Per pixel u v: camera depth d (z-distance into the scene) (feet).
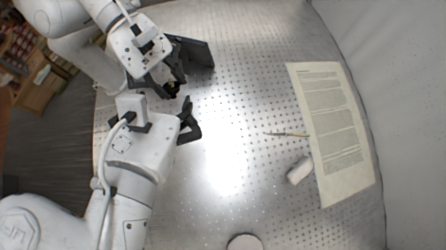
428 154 0.917
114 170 0.460
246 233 1.390
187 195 1.464
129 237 0.364
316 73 1.917
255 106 1.741
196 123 0.809
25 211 0.178
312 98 1.811
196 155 1.573
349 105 1.828
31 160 3.483
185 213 1.414
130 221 0.393
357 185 1.551
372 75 1.587
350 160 1.631
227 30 2.020
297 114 1.746
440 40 0.632
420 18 0.746
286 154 1.621
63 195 3.372
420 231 0.872
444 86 0.691
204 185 1.500
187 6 2.143
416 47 0.896
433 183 0.832
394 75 1.269
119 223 0.363
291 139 1.666
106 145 0.375
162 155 0.603
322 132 1.704
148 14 2.081
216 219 1.417
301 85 1.849
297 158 1.615
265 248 1.349
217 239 1.360
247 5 2.205
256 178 1.544
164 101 1.704
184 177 1.509
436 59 0.722
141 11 2.104
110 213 0.364
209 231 1.379
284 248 1.351
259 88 1.802
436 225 0.705
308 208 1.475
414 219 0.990
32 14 0.374
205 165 1.553
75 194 3.447
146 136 0.636
